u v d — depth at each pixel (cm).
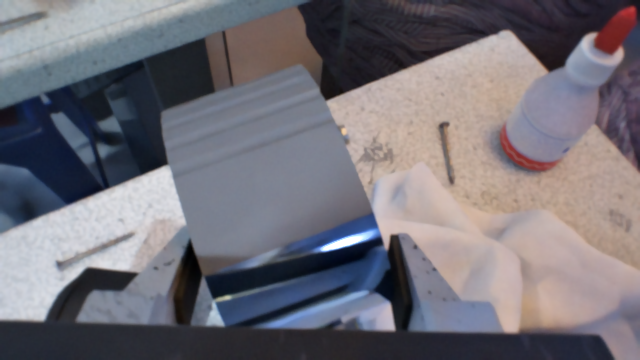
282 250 11.9
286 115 13.0
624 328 28.9
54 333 8.7
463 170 36.4
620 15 26.0
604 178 36.8
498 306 23.0
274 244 11.9
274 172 12.4
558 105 31.3
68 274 31.4
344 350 8.8
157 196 34.1
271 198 12.2
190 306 13.2
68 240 32.4
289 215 12.0
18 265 31.4
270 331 9.1
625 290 26.6
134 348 8.6
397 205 31.9
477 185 35.9
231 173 12.4
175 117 13.8
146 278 12.0
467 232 29.0
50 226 32.7
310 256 12.0
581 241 27.2
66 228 32.7
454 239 26.1
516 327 22.1
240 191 12.2
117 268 31.7
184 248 13.3
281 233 12.0
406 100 39.0
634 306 27.1
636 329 28.5
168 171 35.1
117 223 33.1
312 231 12.0
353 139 37.1
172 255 13.0
